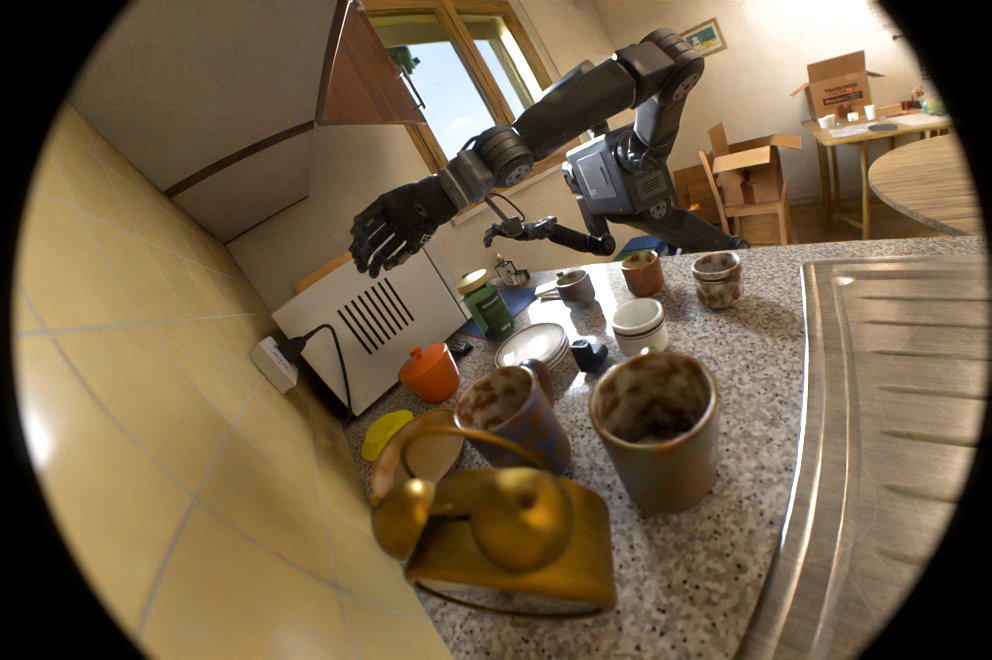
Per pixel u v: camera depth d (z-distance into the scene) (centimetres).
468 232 122.9
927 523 5.9
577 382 33.8
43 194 5.7
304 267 84.0
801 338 21.0
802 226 162.6
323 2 20.8
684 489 14.5
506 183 34.0
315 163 82.9
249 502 12.0
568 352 39.9
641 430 22.1
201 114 23.8
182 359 15.1
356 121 55.3
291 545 12.3
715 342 27.3
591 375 33.6
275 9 17.9
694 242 83.6
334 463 32.0
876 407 12.5
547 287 60.1
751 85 160.6
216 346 22.7
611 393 19.6
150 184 25.2
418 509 11.8
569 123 30.2
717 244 85.4
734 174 137.8
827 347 18.3
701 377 15.6
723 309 30.4
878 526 8.0
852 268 22.0
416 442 37.9
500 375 26.9
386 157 98.4
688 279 39.4
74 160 9.0
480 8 118.1
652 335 28.2
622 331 29.3
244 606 6.4
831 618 6.4
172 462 8.6
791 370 19.4
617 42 206.8
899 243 19.4
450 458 32.2
